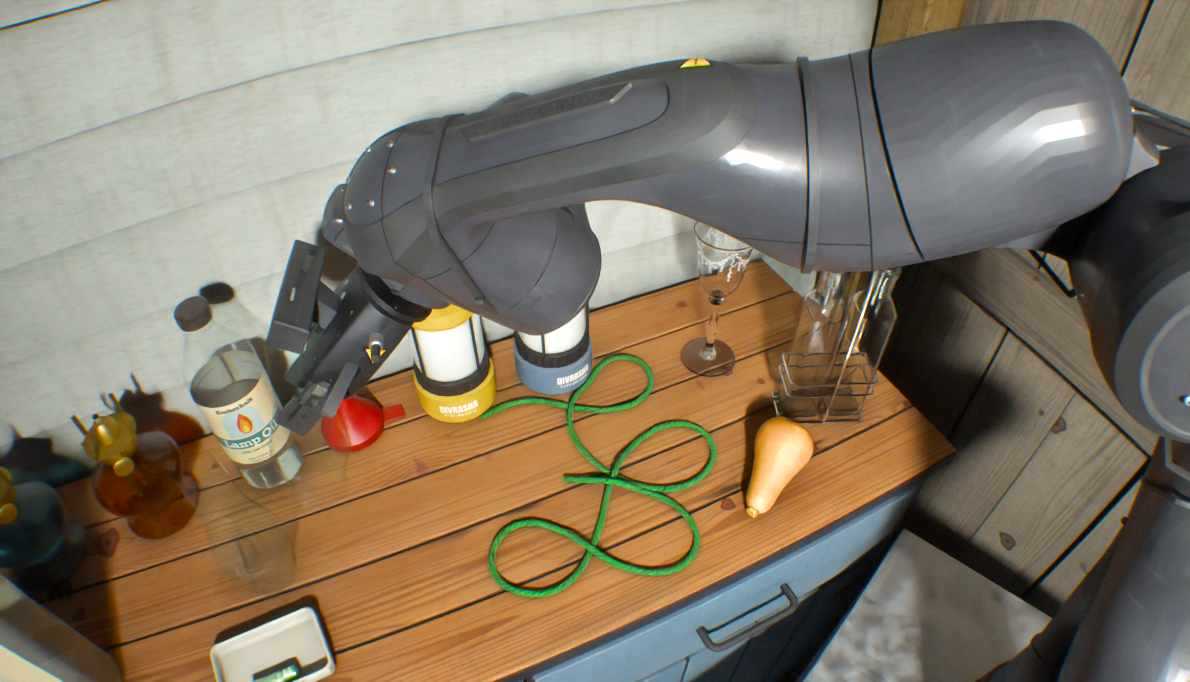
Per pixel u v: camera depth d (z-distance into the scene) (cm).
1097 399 77.5
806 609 92.9
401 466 77.7
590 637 63.0
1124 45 62.7
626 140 29.4
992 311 91.0
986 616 75.0
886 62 27.2
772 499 72.0
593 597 66.2
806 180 28.5
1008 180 24.9
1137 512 35.3
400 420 82.8
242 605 63.9
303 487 75.0
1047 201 25.1
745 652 93.6
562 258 42.9
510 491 75.5
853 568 91.1
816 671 71.4
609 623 64.1
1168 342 20.5
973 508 109.9
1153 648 32.6
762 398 85.9
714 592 69.3
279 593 65.3
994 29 25.2
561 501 74.6
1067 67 22.7
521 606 65.3
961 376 105.1
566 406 84.1
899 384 120.2
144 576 64.8
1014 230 27.1
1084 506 86.9
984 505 107.2
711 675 93.8
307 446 79.4
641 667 74.9
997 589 77.6
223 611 63.1
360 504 73.6
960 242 28.3
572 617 64.5
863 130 27.2
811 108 27.9
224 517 71.3
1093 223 26.5
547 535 71.4
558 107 31.9
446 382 78.2
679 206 31.2
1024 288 84.4
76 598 61.8
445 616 64.2
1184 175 22.6
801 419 83.3
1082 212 25.9
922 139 25.8
